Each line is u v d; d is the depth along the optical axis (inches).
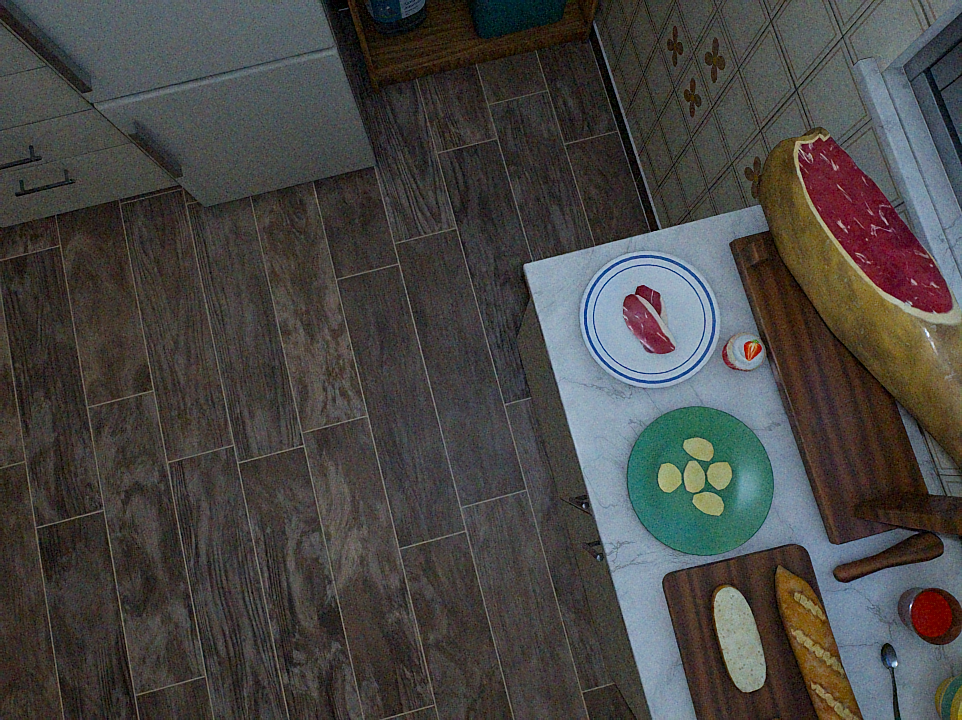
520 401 77.93
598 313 42.77
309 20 53.34
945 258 35.83
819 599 39.84
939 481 41.77
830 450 40.82
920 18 34.18
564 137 83.39
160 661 73.18
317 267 80.59
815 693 37.75
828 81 42.46
